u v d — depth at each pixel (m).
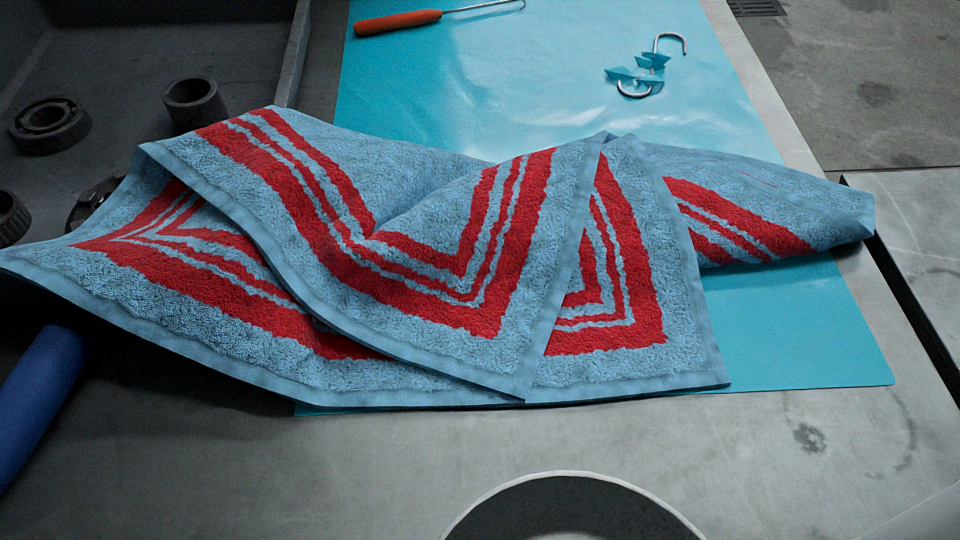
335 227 0.361
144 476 0.316
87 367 0.354
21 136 0.449
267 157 0.372
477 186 0.387
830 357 0.358
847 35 2.143
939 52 2.080
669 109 0.497
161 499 0.309
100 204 0.412
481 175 0.395
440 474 0.317
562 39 0.558
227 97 0.501
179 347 0.325
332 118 0.491
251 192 0.355
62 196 0.433
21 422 0.308
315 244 0.363
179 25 0.560
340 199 0.370
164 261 0.333
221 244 0.339
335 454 0.323
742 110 0.496
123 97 0.501
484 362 0.346
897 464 0.320
